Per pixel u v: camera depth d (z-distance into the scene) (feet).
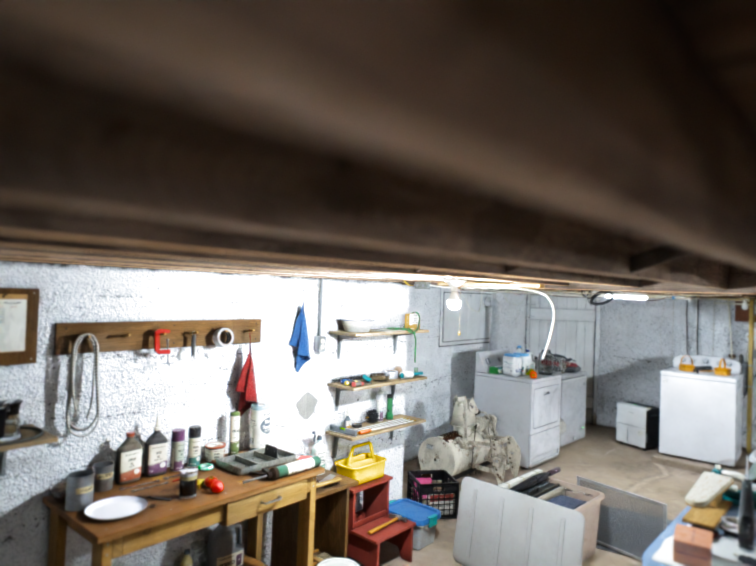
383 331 12.515
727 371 19.791
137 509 7.623
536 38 1.039
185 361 9.661
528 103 1.024
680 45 1.794
